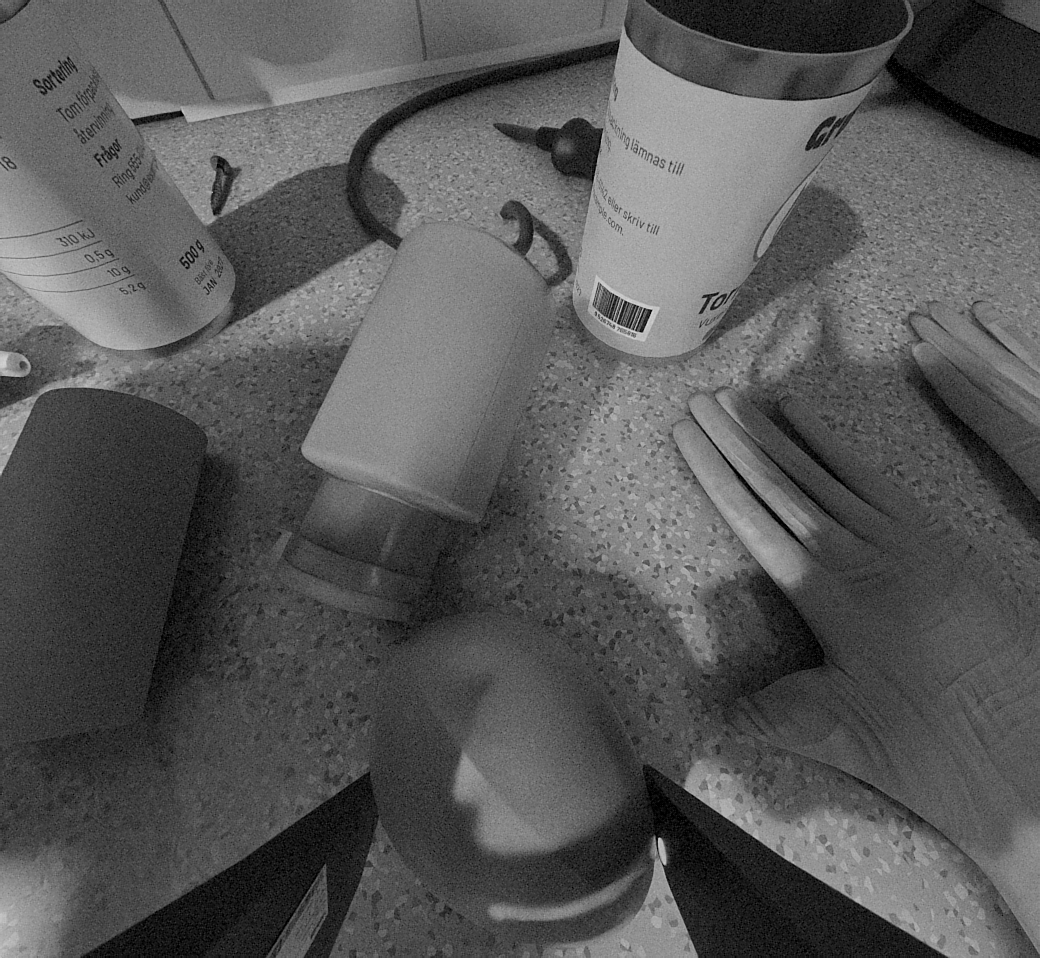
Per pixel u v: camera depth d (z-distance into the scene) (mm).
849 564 133
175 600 140
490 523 154
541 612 141
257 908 58
